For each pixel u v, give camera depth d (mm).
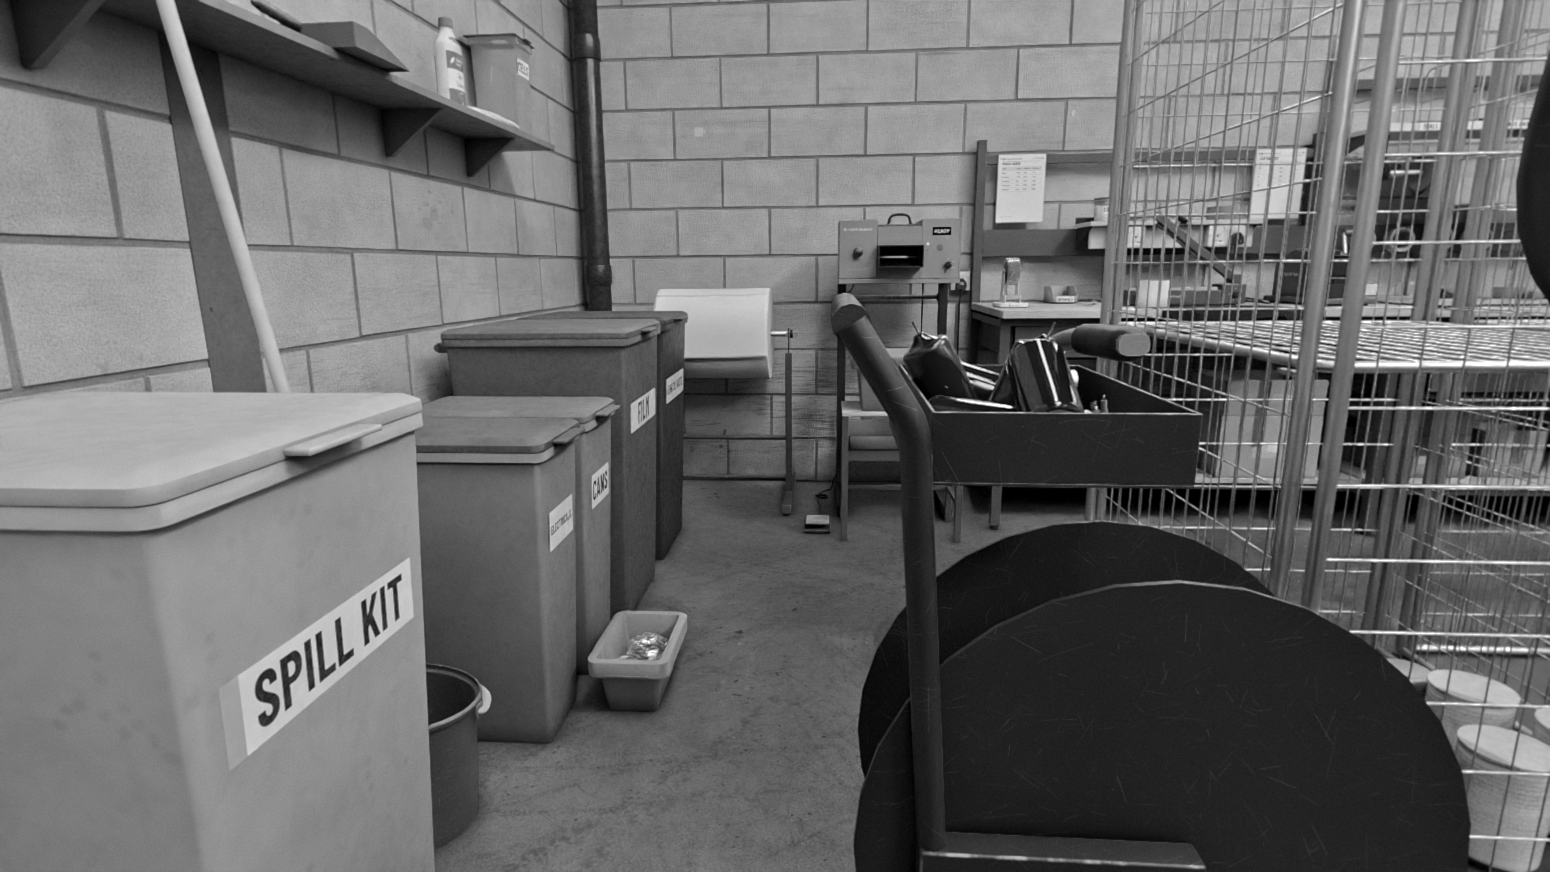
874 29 3618
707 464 4110
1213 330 1586
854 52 3647
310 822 929
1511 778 1157
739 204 3825
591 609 2128
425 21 2409
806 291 3886
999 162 3633
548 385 2314
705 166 3799
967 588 862
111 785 762
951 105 3658
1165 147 3629
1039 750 688
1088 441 624
